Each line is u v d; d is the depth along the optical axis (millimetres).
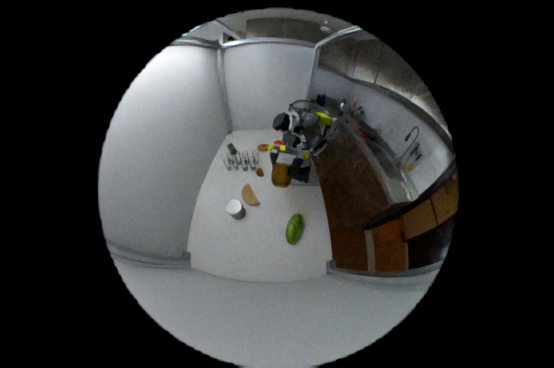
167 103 162
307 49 265
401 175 570
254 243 429
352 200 886
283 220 497
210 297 136
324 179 1595
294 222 437
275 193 573
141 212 136
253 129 937
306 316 100
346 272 245
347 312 73
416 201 395
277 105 738
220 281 269
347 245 1081
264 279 344
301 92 623
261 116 827
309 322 78
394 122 551
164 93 115
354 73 597
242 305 141
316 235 463
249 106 729
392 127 611
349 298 121
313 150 482
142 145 121
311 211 530
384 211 556
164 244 219
